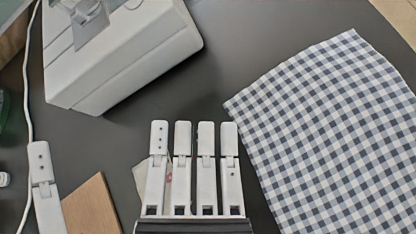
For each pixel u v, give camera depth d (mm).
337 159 214
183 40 271
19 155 413
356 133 212
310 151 225
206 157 199
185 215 167
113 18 258
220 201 247
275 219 221
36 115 420
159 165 194
